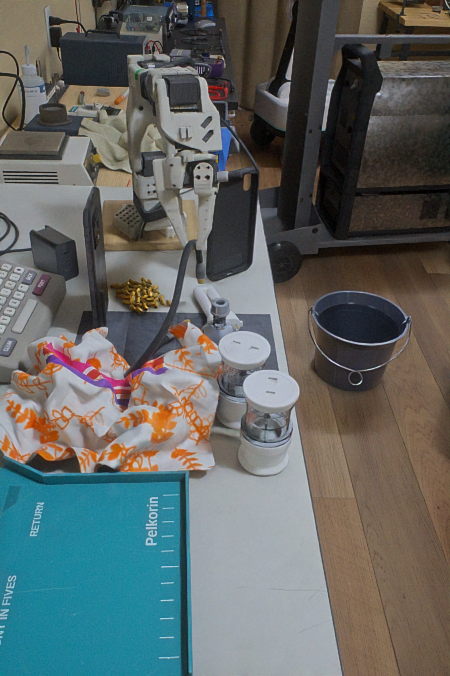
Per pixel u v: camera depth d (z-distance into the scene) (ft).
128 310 2.543
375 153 7.902
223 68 7.067
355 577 4.870
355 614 4.623
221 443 1.960
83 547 1.555
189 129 2.051
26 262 2.823
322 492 5.539
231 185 2.551
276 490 1.816
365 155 7.894
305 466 1.902
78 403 1.885
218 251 2.700
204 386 1.909
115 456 1.698
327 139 8.679
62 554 1.536
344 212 8.313
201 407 1.934
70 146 4.036
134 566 1.517
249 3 13.383
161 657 1.343
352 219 8.431
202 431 1.965
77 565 1.514
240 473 1.863
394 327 6.688
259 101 11.856
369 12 13.678
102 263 2.343
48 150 3.816
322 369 6.714
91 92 5.778
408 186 8.281
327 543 5.111
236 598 1.538
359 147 7.785
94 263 2.171
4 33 4.916
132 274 2.777
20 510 1.637
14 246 2.940
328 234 8.720
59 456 1.825
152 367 1.969
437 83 7.582
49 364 1.848
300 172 8.690
